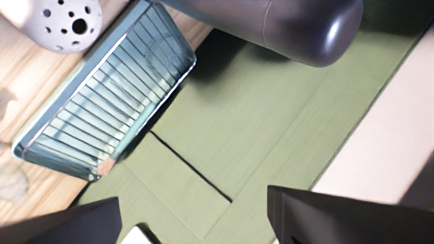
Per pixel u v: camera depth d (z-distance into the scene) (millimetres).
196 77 619
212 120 570
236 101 567
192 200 514
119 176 594
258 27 250
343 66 510
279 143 499
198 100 597
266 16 240
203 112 583
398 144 447
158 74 553
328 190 456
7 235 51
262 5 240
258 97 555
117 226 85
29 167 458
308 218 61
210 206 500
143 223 540
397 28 503
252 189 486
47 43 291
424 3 503
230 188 509
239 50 608
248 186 490
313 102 505
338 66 513
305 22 222
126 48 473
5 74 367
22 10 277
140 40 484
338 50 237
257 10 243
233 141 539
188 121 587
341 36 225
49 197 517
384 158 446
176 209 518
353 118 473
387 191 429
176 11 511
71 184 539
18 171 448
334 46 227
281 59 568
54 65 406
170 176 545
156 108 547
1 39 345
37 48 379
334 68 515
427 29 495
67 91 436
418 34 487
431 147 431
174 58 561
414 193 417
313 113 498
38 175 477
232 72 594
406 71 482
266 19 241
